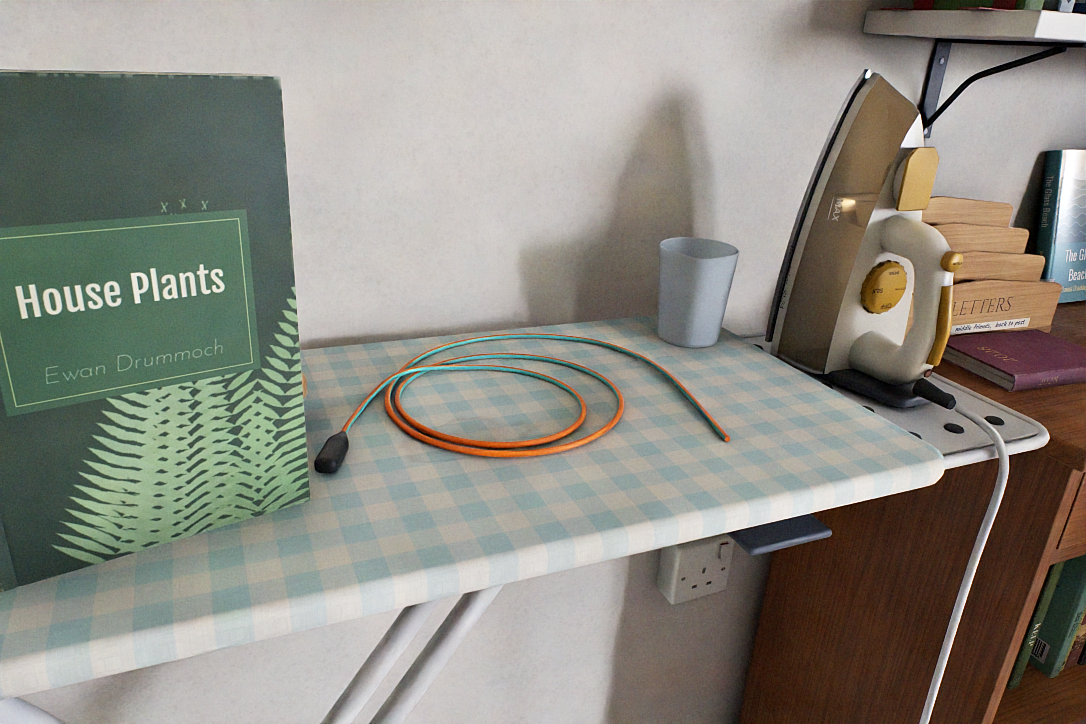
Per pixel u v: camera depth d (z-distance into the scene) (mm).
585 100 744
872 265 689
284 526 438
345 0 631
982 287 880
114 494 393
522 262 782
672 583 996
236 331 402
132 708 795
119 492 394
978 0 746
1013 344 850
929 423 658
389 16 649
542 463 518
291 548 420
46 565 385
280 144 383
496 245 764
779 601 1070
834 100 858
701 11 757
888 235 670
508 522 453
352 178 686
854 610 942
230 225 382
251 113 371
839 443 567
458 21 672
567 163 761
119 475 392
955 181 977
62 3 560
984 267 912
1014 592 746
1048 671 955
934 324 647
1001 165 999
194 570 400
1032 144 1007
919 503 836
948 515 804
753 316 928
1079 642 960
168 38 593
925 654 851
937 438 633
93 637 353
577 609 994
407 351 684
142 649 357
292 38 627
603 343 716
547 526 452
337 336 734
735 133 824
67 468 376
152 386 386
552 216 776
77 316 356
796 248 726
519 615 958
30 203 331
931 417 669
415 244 731
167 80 345
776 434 574
